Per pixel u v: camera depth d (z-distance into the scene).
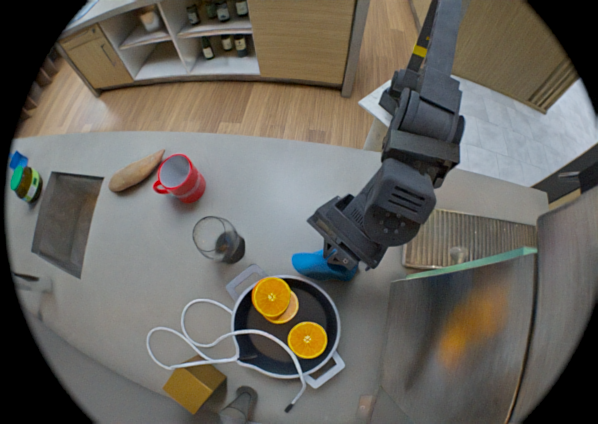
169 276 0.530
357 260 0.347
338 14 1.125
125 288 0.516
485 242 0.556
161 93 1.813
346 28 1.212
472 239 0.542
